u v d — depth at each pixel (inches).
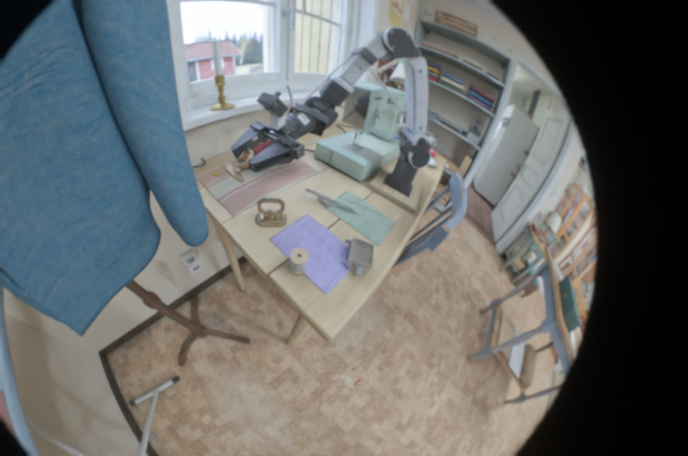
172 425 22.19
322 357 32.73
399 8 15.48
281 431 23.30
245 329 36.67
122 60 3.20
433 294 39.22
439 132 51.12
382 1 13.44
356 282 12.13
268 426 24.04
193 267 34.22
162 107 6.12
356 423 23.04
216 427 23.32
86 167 4.46
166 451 17.69
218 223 16.11
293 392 28.49
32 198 2.90
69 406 9.58
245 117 22.71
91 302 6.79
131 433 16.92
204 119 17.68
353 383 28.70
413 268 44.74
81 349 22.21
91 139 4.16
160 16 3.23
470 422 13.39
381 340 33.78
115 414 17.82
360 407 25.19
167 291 34.12
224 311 39.04
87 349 24.12
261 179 19.41
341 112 34.38
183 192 9.53
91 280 6.61
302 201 17.23
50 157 2.94
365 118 15.51
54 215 4.00
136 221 8.24
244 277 44.34
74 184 4.28
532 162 23.50
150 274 28.46
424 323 34.71
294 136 13.46
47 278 4.18
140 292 15.65
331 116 13.37
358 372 30.04
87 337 23.30
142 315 32.56
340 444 20.43
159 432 20.45
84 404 12.95
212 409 25.74
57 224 4.25
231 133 23.16
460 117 39.32
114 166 5.75
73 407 10.20
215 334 30.27
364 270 12.24
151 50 4.20
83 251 5.73
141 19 2.70
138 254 9.19
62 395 9.87
